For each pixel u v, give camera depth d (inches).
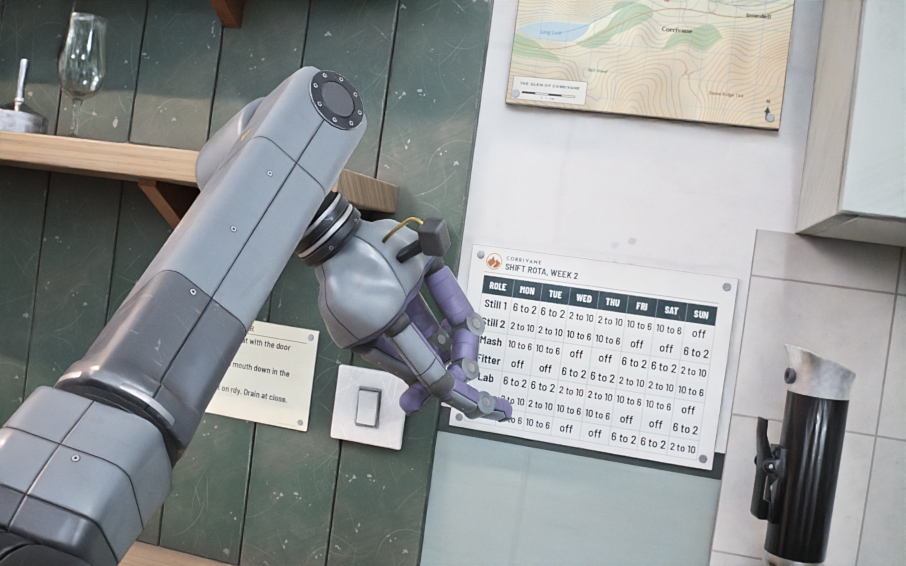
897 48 27.20
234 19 44.64
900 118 27.15
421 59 43.12
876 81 27.33
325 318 29.12
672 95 40.39
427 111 43.00
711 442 40.20
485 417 30.40
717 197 40.54
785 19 39.31
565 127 42.19
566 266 41.86
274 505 44.44
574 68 41.43
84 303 47.14
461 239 42.74
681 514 40.63
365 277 28.83
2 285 48.38
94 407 18.14
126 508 17.70
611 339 41.32
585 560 41.58
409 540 42.81
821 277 39.04
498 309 42.55
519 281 42.35
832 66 33.42
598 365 41.43
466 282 43.14
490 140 43.00
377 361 30.44
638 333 41.04
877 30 27.34
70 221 47.44
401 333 28.80
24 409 17.84
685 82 40.27
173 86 46.16
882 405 38.34
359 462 43.46
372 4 43.75
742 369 39.73
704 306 40.39
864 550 38.38
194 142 45.82
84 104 47.38
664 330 40.78
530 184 42.52
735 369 40.22
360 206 39.78
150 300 20.11
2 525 16.15
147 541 46.04
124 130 46.78
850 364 38.68
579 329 41.66
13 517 16.23
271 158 24.01
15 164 43.83
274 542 44.40
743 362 39.73
